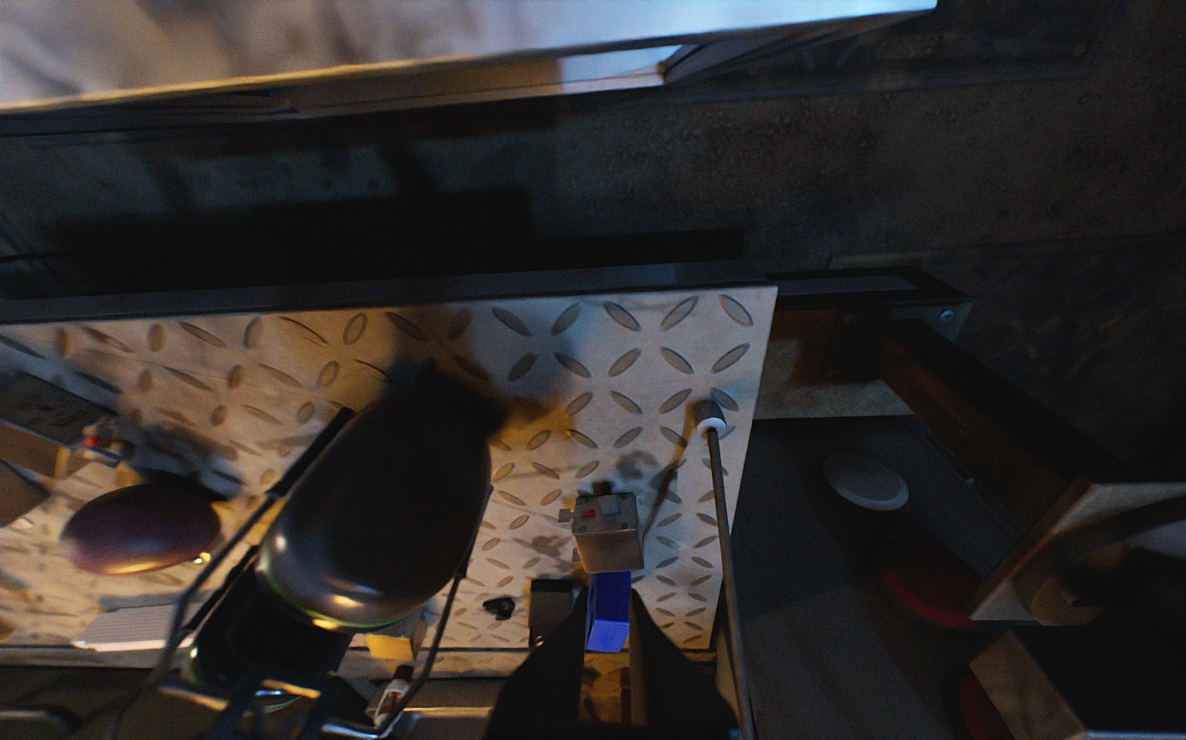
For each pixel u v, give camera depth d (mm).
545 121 888
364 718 535
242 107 657
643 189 960
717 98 848
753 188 951
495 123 893
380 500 163
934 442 603
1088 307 1088
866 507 490
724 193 959
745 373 221
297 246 1066
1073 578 252
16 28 171
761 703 349
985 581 301
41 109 227
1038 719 206
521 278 225
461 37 168
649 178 946
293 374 231
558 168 940
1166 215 957
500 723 102
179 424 257
